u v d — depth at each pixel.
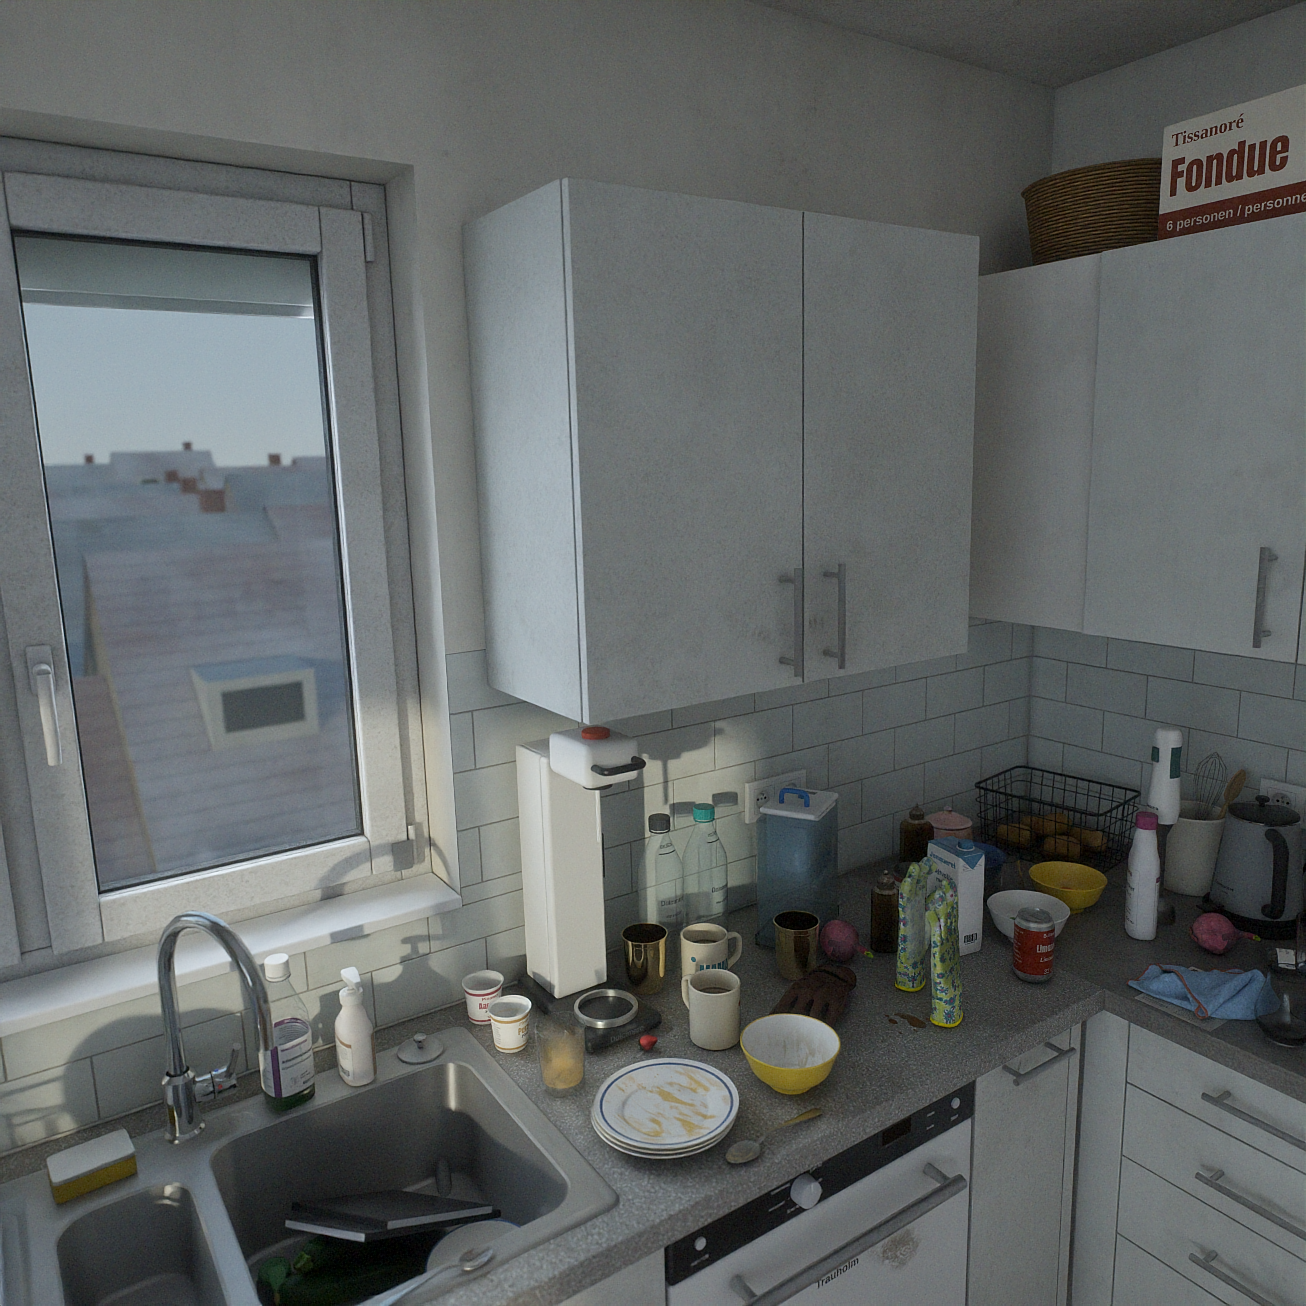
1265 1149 1.581
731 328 1.464
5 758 1.424
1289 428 1.657
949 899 1.601
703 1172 1.310
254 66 1.373
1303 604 1.672
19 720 1.427
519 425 1.481
